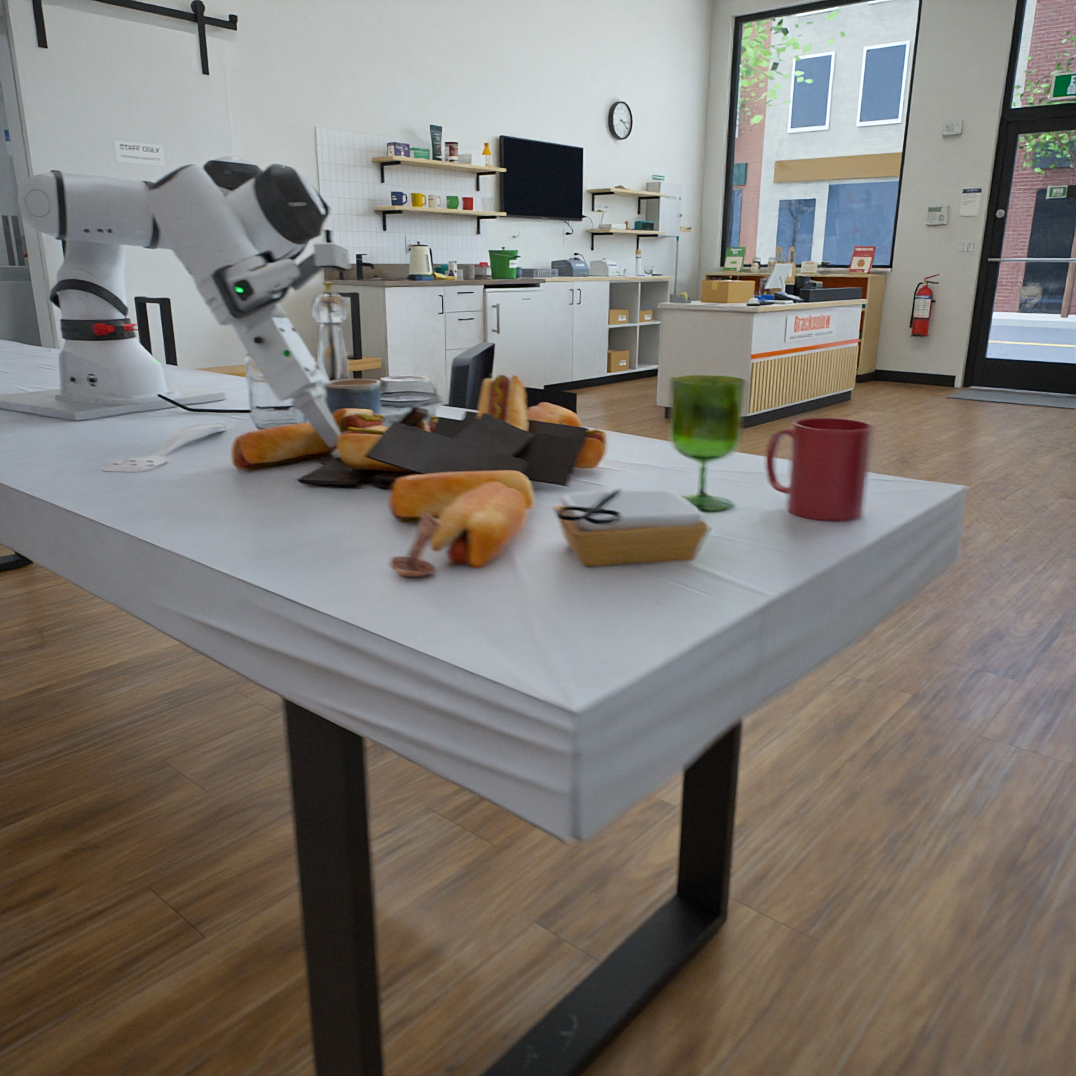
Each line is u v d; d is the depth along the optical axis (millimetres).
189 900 1509
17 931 1437
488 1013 1285
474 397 2753
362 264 5856
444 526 799
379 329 5580
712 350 5830
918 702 2202
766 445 5278
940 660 2435
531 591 747
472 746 615
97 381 1622
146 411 1625
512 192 6858
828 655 847
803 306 6013
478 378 2747
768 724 2093
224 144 5072
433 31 6086
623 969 1325
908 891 1540
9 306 5657
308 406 1117
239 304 1062
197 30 4899
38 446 1318
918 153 7582
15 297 5679
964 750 1986
